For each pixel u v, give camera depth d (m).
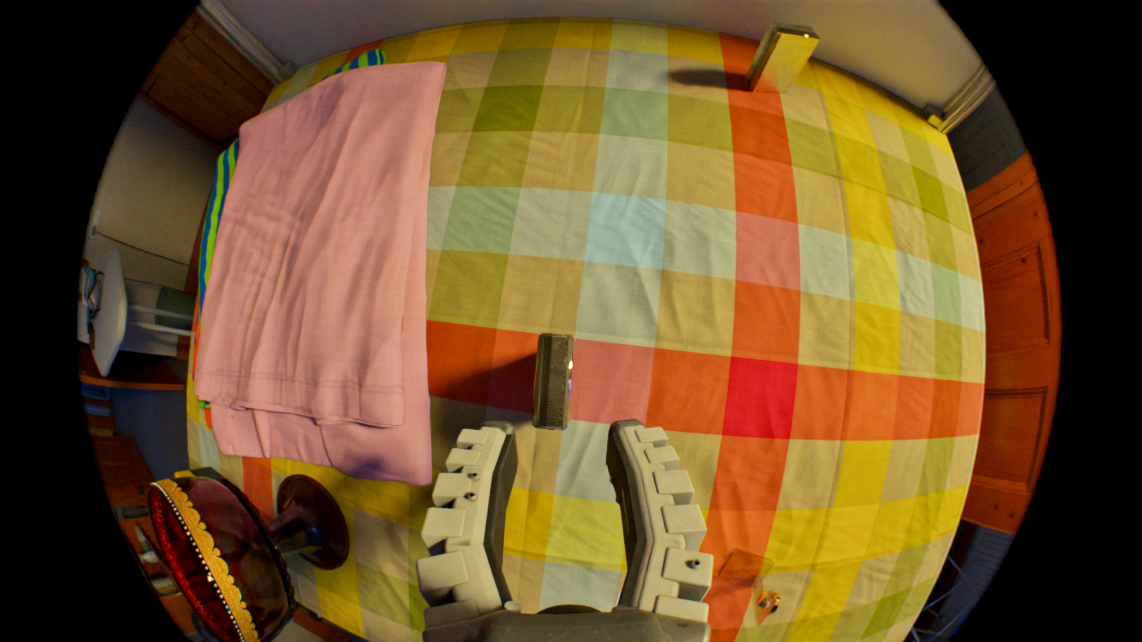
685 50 0.235
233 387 0.208
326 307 0.204
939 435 0.178
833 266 0.204
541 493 0.204
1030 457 0.209
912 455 0.180
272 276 0.223
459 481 0.095
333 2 0.201
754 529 0.189
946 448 0.175
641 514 0.087
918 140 0.208
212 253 0.234
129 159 0.546
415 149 0.222
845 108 0.218
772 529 0.187
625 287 0.215
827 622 0.169
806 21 0.188
